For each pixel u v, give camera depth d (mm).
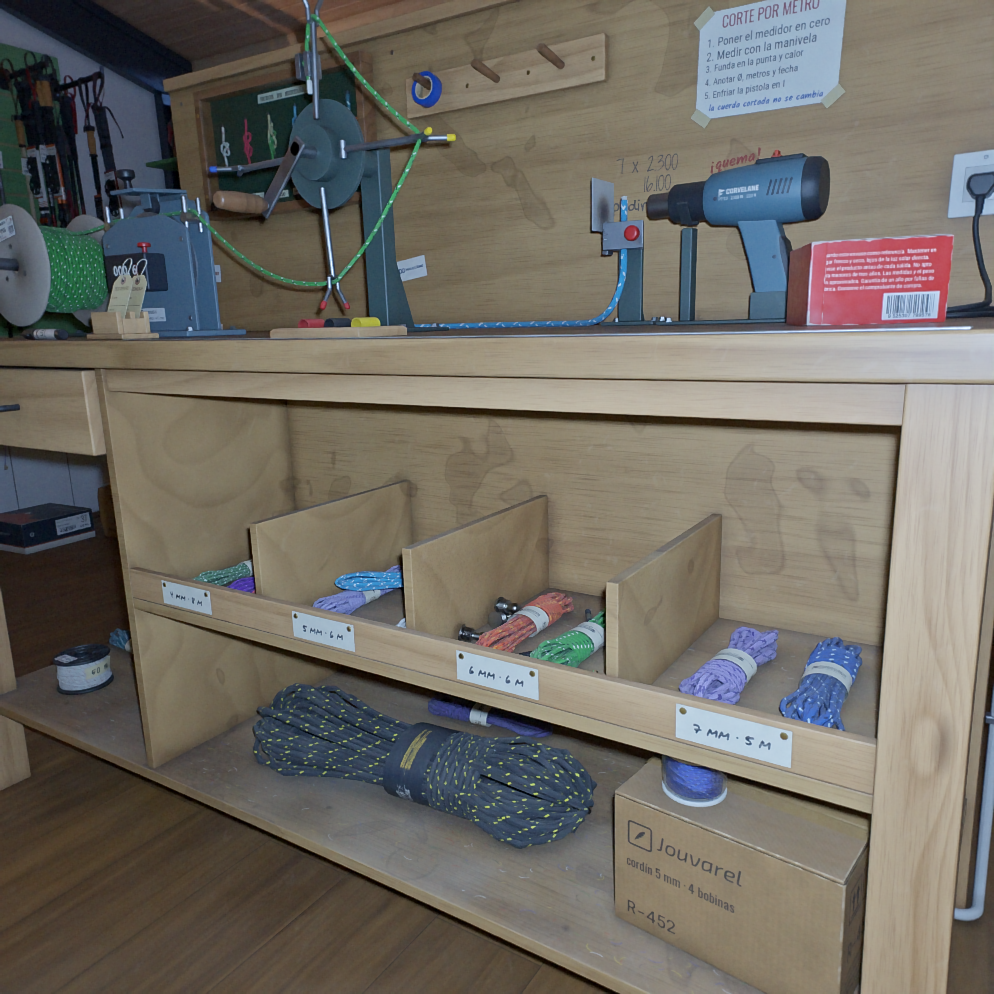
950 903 694
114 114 3953
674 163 1340
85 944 1263
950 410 619
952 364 590
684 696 806
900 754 690
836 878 810
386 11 3511
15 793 1674
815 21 1193
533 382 827
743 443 1071
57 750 1835
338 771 1303
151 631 1331
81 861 1455
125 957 1234
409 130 1604
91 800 1638
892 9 1142
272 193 1164
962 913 1252
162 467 1318
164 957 1230
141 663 1322
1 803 1642
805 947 845
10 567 3248
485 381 858
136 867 1433
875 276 825
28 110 3471
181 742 1402
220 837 1505
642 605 893
